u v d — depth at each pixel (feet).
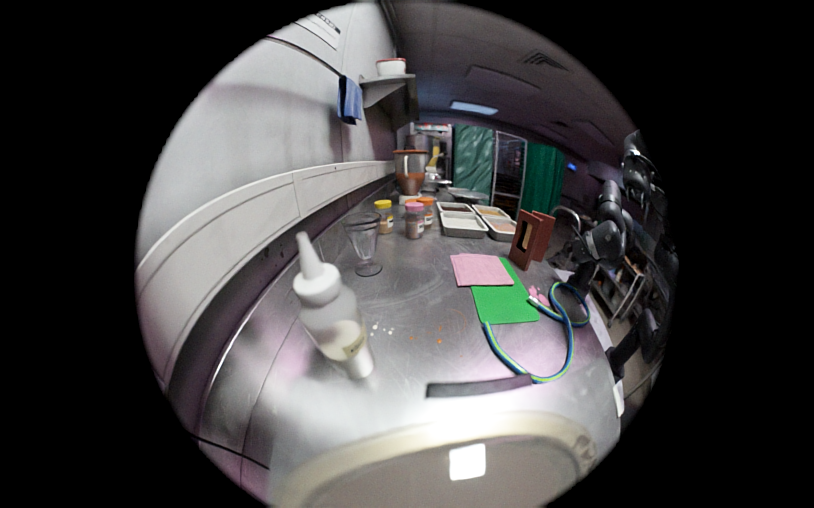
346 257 1.682
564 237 10.128
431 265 1.534
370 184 2.752
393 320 1.049
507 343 0.853
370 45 1.005
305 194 0.930
